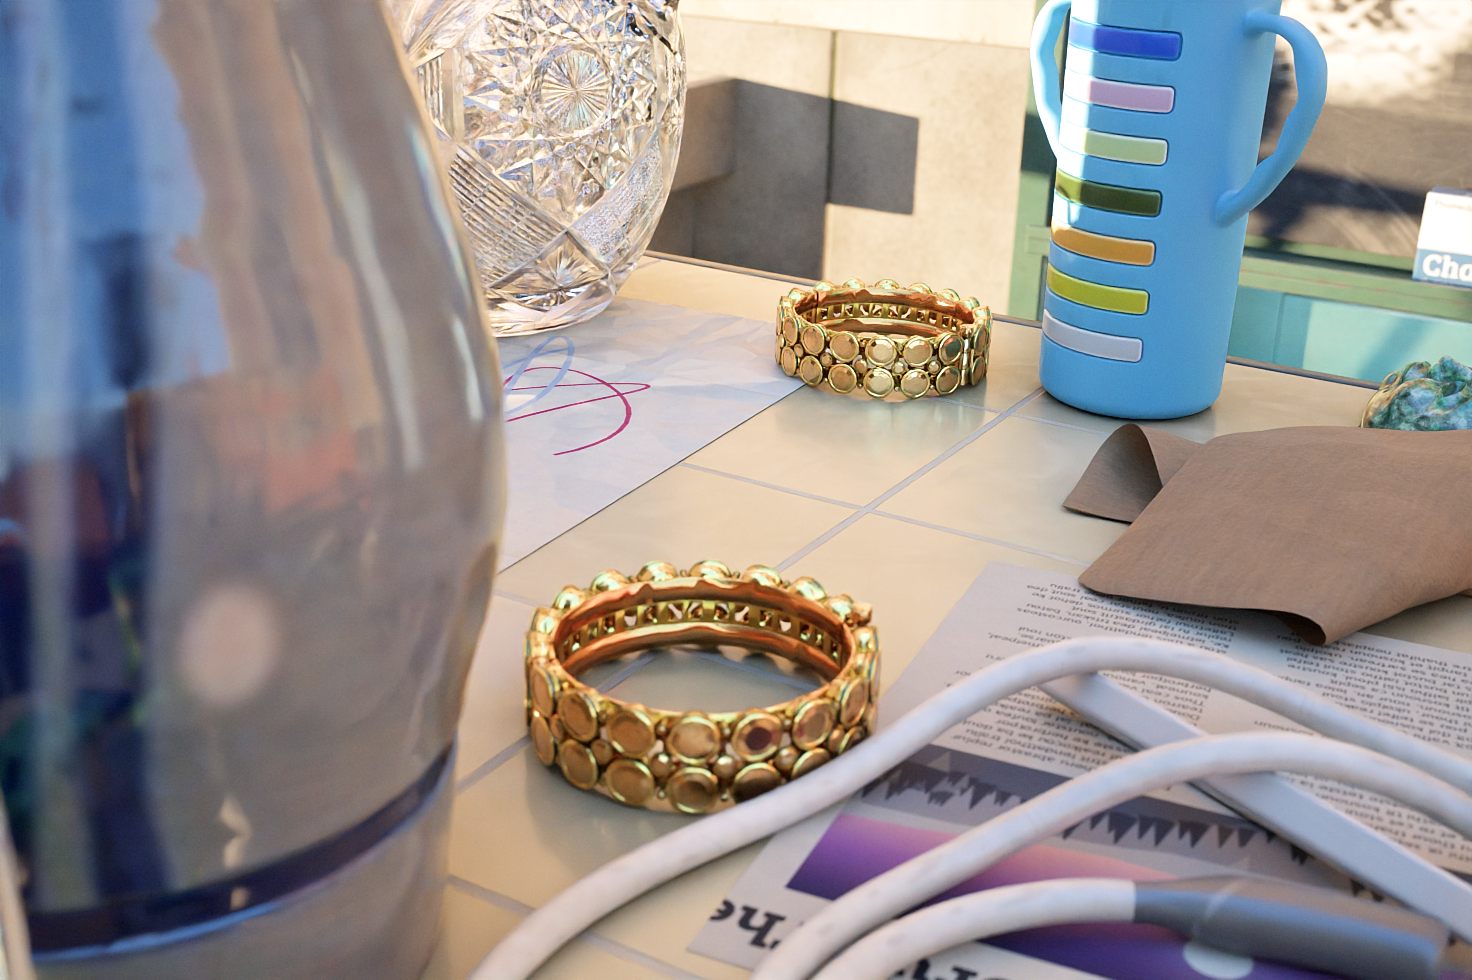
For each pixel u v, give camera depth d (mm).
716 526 451
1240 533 417
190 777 214
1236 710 366
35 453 192
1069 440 521
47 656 199
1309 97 480
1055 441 520
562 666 359
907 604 410
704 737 315
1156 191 509
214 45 198
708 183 3313
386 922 256
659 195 606
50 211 190
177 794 214
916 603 411
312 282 208
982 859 299
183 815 217
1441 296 1477
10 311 189
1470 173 1506
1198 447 475
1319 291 1527
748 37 3171
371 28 222
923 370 549
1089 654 342
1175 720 326
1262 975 282
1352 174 1556
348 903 246
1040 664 340
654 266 700
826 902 298
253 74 202
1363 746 341
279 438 206
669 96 588
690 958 283
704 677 373
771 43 3152
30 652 198
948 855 298
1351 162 1553
